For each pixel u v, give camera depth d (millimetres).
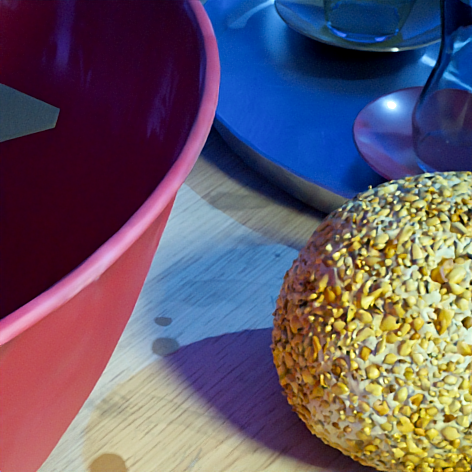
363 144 441
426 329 272
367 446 296
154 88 270
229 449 334
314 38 509
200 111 206
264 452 334
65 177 327
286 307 312
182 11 247
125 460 331
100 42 297
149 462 330
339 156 458
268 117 482
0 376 173
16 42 326
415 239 279
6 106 66
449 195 287
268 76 511
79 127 316
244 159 452
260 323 380
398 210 289
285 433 340
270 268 404
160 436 338
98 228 310
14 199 349
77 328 187
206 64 221
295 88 503
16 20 322
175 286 396
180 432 340
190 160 193
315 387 298
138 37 277
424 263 275
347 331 284
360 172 448
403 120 465
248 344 372
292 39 541
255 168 447
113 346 234
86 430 340
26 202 345
